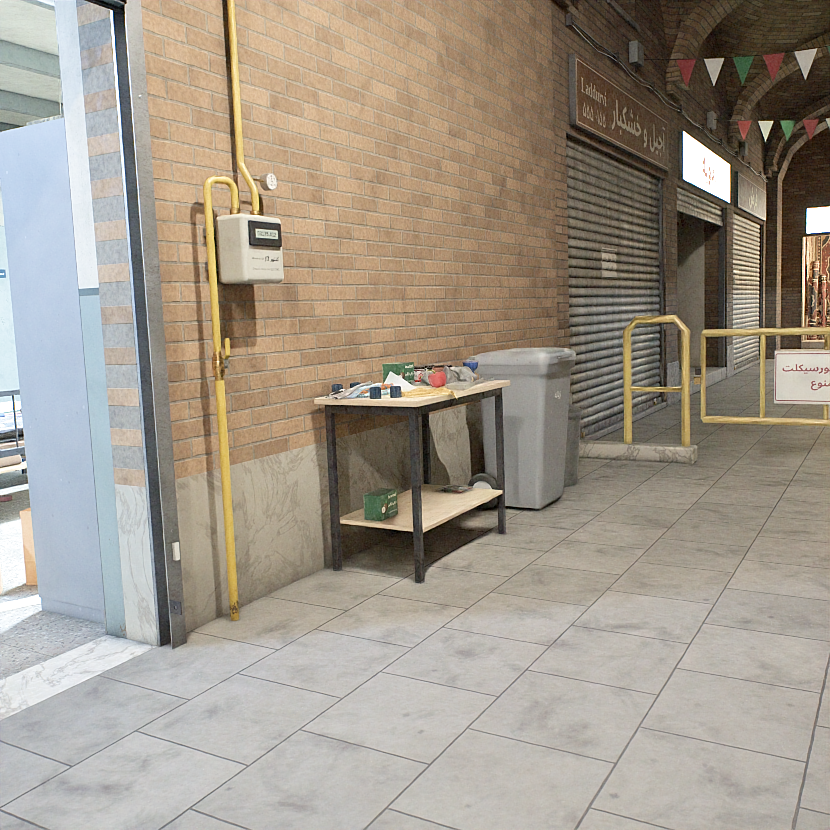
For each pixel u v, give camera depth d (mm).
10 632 3042
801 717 2210
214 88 3031
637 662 2587
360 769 2039
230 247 2970
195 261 2970
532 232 5621
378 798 1914
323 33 3582
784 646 2664
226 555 3052
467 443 4857
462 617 3021
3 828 1854
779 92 13737
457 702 2368
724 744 2090
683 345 5684
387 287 4070
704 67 10122
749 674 2475
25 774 2074
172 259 2877
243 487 3214
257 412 3274
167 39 2834
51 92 6935
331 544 3719
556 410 4591
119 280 2745
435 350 4500
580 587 3294
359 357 3876
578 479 5340
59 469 3112
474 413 4927
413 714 2307
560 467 4730
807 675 2454
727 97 11395
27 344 3120
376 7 3929
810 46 10883
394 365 3870
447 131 4559
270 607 3201
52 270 3002
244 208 3182
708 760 2020
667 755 2050
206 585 3055
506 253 5265
